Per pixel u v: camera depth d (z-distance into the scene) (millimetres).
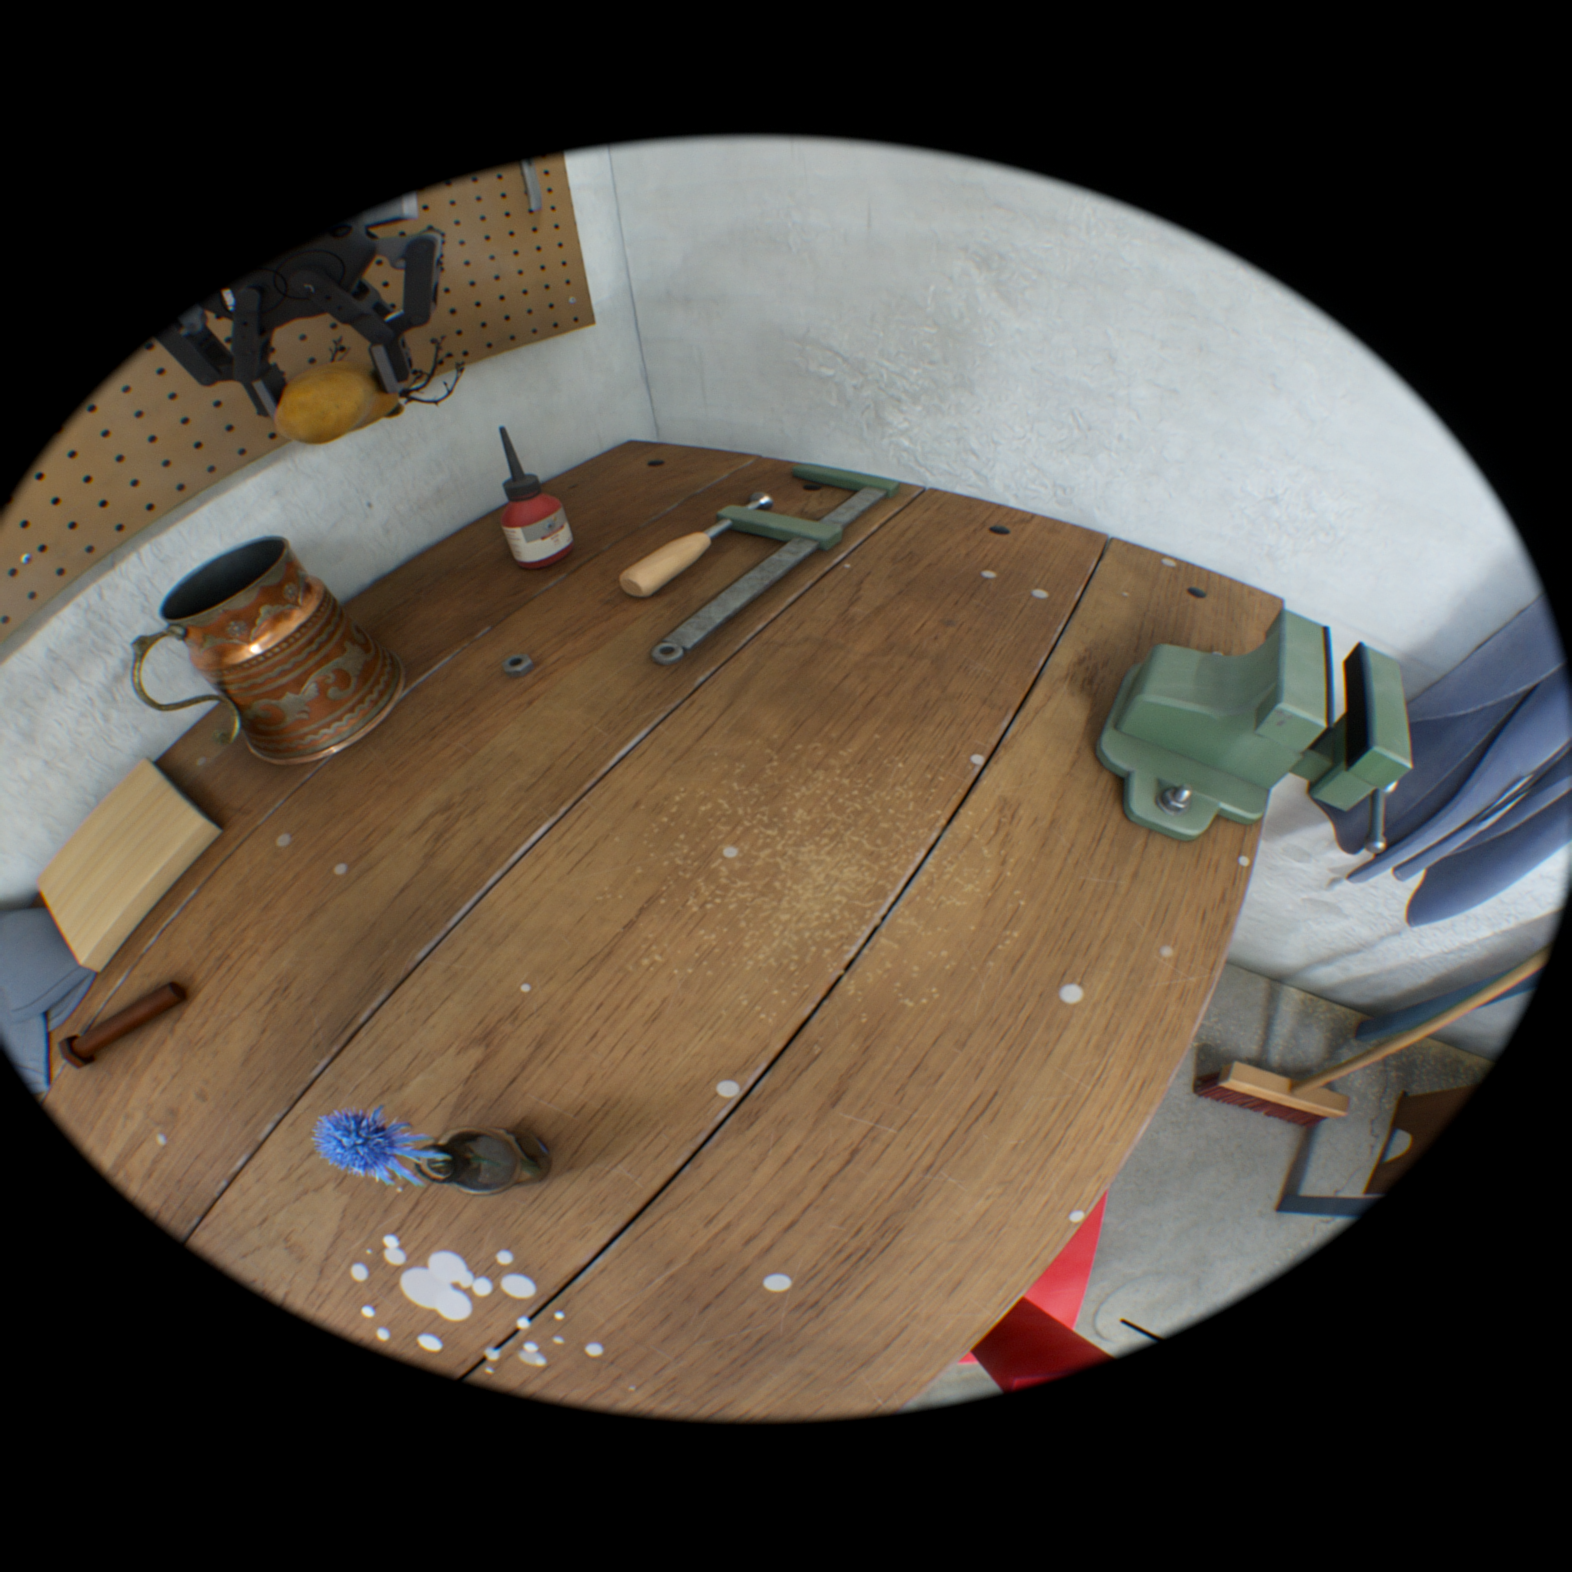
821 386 550
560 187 322
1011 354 431
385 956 300
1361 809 576
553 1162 236
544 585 479
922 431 551
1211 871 305
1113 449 469
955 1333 171
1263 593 451
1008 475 552
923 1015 274
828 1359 167
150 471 271
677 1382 159
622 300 512
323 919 314
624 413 637
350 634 371
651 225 416
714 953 299
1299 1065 914
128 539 302
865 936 301
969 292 388
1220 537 485
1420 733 482
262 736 366
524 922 311
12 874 306
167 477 285
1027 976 281
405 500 494
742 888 319
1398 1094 812
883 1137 240
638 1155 239
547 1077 263
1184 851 314
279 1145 231
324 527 443
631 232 430
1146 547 489
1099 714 374
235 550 326
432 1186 225
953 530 502
